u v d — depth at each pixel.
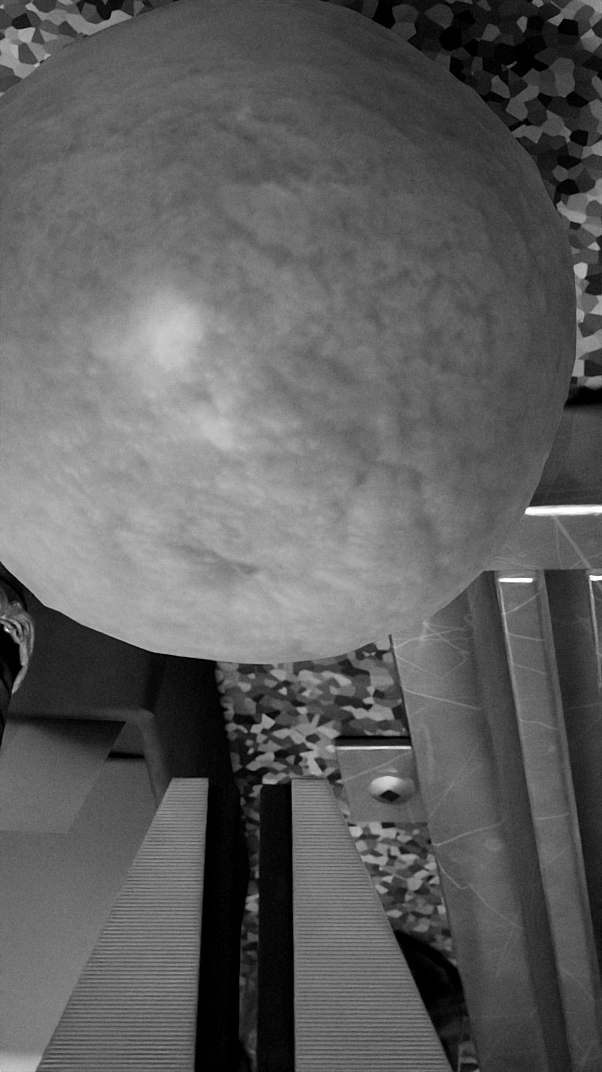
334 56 0.231
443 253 0.225
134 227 0.221
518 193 0.235
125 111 0.227
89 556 0.234
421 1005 0.128
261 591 0.238
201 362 0.219
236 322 0.218
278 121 0.223
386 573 0.235
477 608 0.330
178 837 0.143
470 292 0.226
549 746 0.339
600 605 0.317
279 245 0.219
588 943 0.374
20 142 0.233
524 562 0.313
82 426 0.224
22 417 0.228
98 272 0.222
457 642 0.326
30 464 0.230
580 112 0.290
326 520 0.228
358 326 0.221
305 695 0.377
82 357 0.222
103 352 0.222
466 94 0.241
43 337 0.224
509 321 0.229
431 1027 0.126
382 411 0.223
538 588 0.316
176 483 0.224
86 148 0.227
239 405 0.220
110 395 0.222
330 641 0.246
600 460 0.311
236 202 0.220
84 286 0.222
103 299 0.221
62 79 0.237
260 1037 0.126
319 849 0.142
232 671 0.375
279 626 0.242
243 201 0.220
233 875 0.140
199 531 0.230
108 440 0.224
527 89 0.288
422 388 0.224
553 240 0.239
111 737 0.339
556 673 0.334
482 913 0.372
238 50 0.230
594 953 0.382
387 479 0.226
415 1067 0.123
